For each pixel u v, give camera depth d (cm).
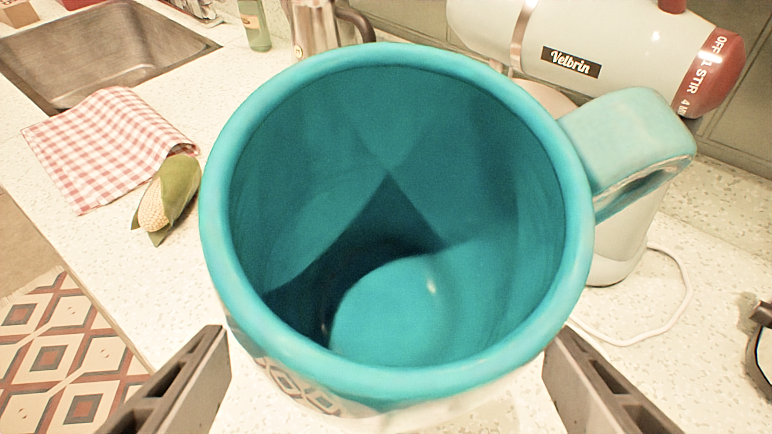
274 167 12.4
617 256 56.0
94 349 151.4
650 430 8.4
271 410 48.4
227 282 8.0
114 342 153.0
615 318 54.9
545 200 11.1
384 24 84.6
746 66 51.6
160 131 76.0
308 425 47.3
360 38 87.5
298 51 74.2
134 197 70.8
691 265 59.9
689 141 10.9
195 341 10.2
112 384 143.2
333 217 17.7
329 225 17.8
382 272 18.9
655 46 39.7
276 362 7.9
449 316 18.1
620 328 54.0
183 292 58.7
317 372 7.6
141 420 8.3
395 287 18.7
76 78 121.1
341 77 10.9
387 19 83.4
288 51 101.3
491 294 16.0
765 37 49.0
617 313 55.4
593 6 42.4
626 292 57.4
